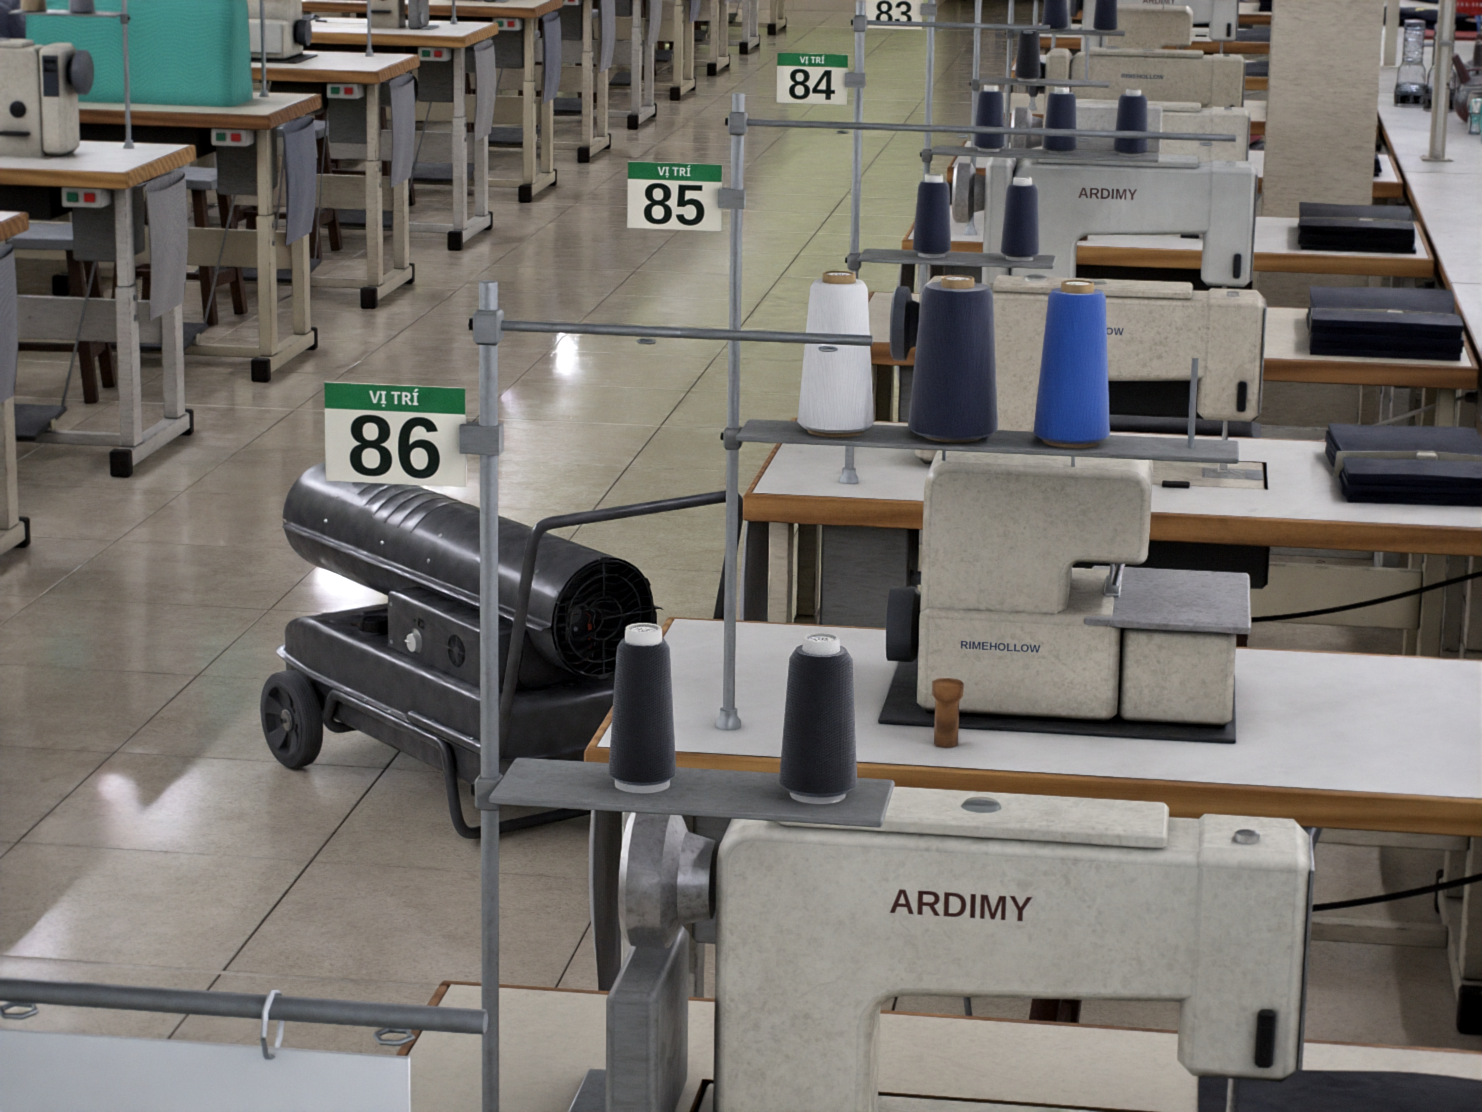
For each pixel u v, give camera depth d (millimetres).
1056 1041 2741
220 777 5776
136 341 8046
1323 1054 2724
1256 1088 2648
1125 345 4777
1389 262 6884
